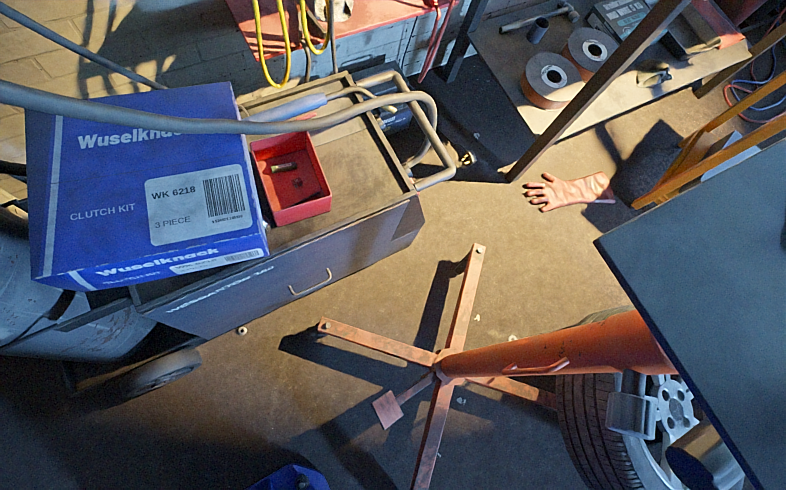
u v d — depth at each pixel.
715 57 1.660
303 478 1.188
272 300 1.108
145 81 0.674
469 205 1.587
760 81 2.054
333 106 0.923
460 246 1.527
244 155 0.651
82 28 0.939
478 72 1.801
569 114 1.235
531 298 1.504
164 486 1.160
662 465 1.123
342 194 0.859
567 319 1.499
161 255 0.592
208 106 0.670
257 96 1.411
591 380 1.121
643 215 0.265
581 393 1.133
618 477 1.056
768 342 0.249
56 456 1.145
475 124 1.711
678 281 0.253
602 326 0.524
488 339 1.432
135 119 0.499
